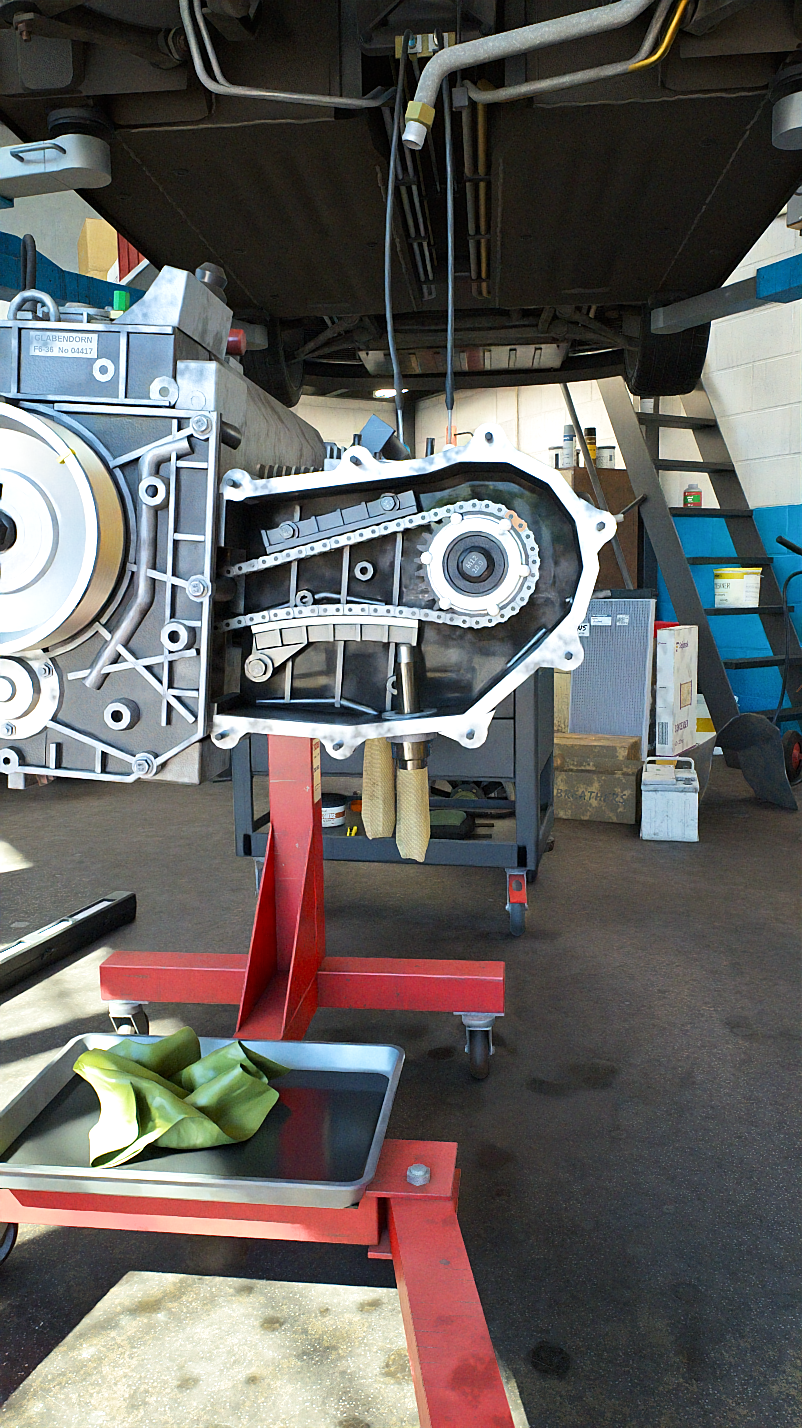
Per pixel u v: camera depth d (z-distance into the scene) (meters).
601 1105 1.563
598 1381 1.024
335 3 1.942
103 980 1.690
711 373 5.095
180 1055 1.250
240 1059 1.173
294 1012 1.482
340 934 2.353
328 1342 1.083
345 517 0.765
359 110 2.014
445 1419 0.757
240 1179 1.007
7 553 0.717
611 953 2.202
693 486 4.681
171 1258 1.224
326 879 2.797
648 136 2.075
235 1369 1.048
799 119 1.787
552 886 2.696
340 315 3.395
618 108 1.950
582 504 0.699
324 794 2.634
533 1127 1.504
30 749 0.764
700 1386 1.016
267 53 1.967
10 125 1.947
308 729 0.742
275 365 3.588
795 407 4.693
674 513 4.544
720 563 4.550
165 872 2.895
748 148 2.142
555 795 3.473
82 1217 1.088
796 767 4.045
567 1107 1.559
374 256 2.806
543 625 0.782
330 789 4.039
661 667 4.057
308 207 2.436
